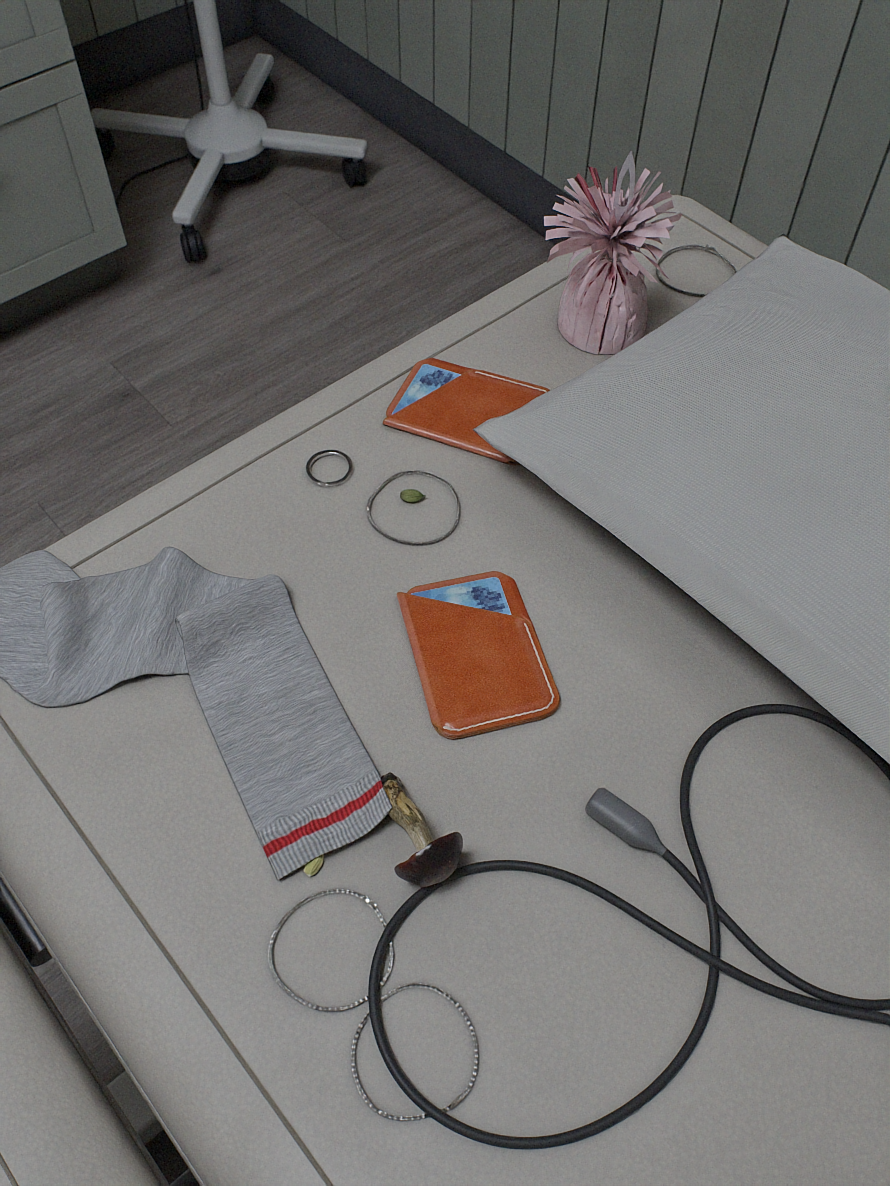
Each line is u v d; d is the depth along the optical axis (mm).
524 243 1951
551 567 644
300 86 2232
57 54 1487
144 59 2207
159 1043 496
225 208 1997
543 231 1951
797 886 536
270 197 2018
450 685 591
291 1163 467
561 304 753
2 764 571
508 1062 488
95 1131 484
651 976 510
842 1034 496
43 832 550
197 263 1907
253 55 2297
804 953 517
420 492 669
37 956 603
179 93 2211
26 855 548
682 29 1484
